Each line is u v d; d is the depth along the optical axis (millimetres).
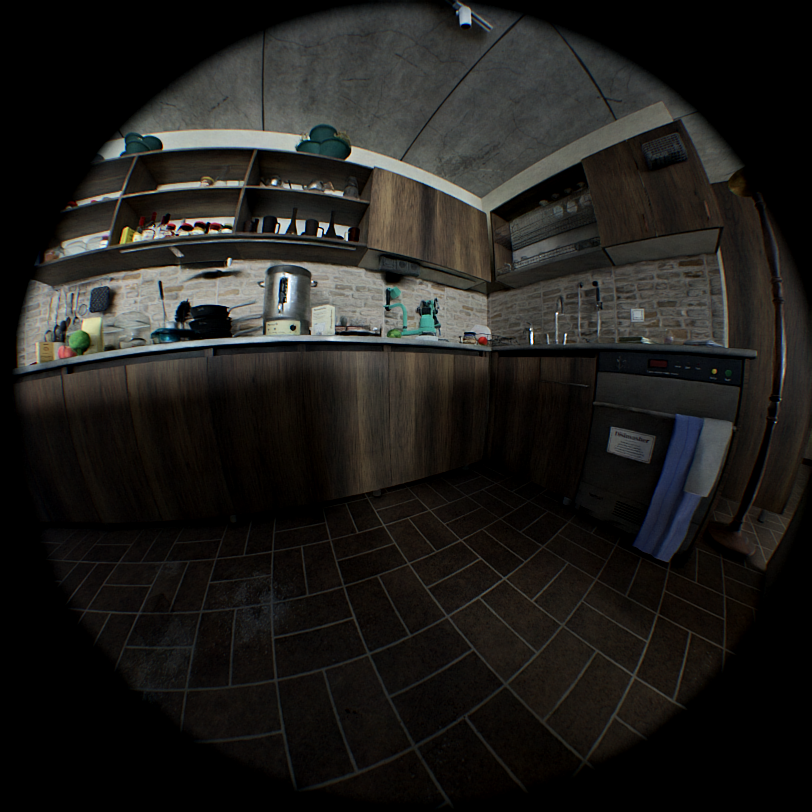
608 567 575
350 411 996
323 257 1213
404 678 325
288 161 813
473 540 866
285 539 804
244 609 434
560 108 605
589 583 536
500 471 1527
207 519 796
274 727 146
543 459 1097
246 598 475
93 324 399
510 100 656
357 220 1245
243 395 751
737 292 430
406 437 1168
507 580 635
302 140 773
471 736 174
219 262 849
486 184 1622
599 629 359
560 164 1034
